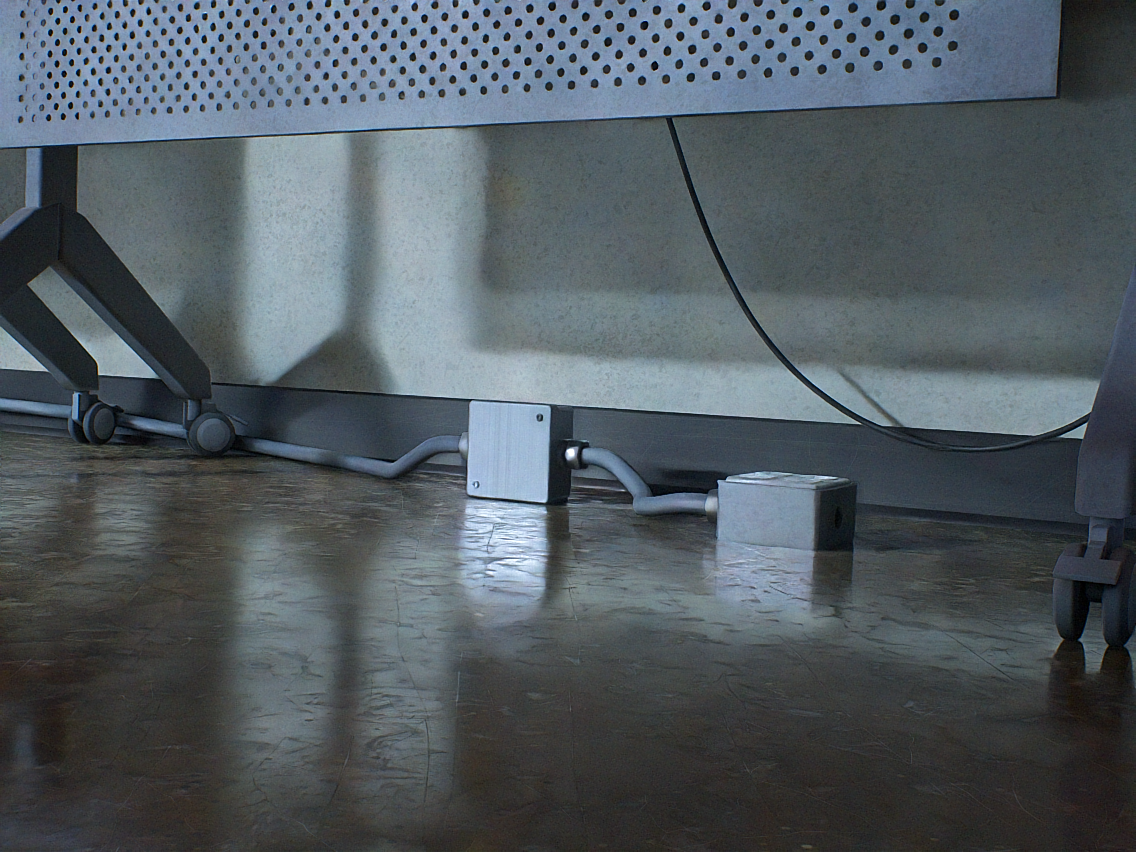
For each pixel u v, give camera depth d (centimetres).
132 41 154.5
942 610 105.9
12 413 242.2
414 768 61.8
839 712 74.4
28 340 209.9
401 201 201.3
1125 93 153.5
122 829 52.8
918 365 165.5
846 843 54.5
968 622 101.5
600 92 126.3
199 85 149.9
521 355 192.2
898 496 166.7
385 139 202.4
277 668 79.1
